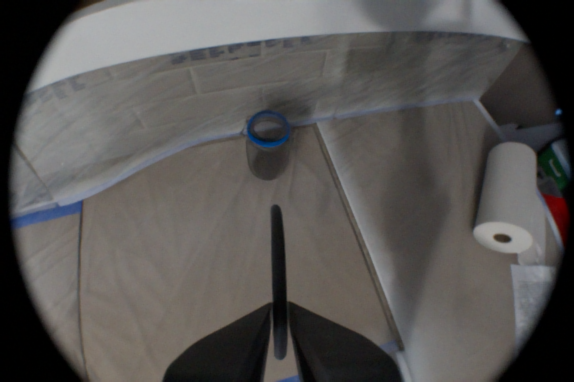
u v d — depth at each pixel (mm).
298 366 100
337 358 64
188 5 140
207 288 522
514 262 587
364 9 173
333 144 715
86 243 539
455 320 518
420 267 571
